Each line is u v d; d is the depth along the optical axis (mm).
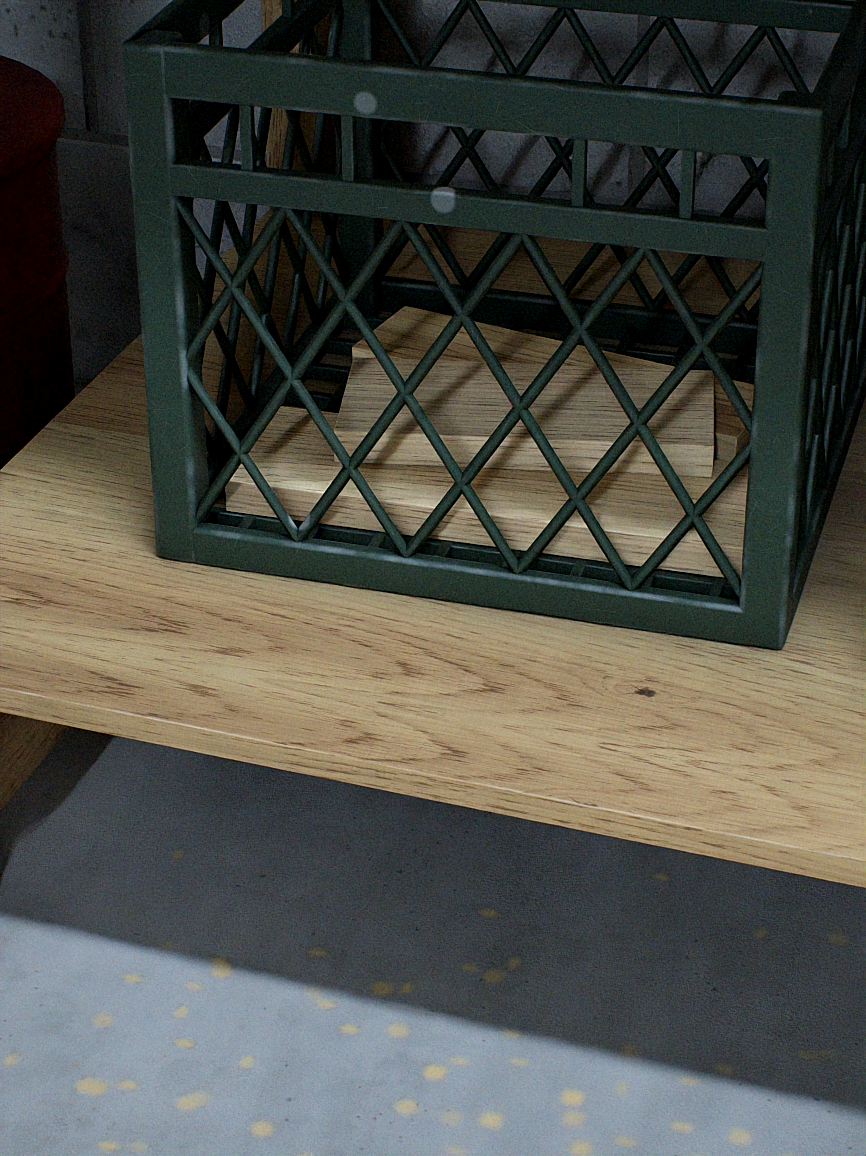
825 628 1269
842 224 1255
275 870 1434
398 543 1284
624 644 1257
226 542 1310
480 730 1193
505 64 1482
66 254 1569
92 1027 1321
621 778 1160
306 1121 1261
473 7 1471
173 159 1209
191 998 1340
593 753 1177
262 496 1336
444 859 1443
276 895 1415
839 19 1411
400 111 1162
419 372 1230
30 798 1494
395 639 1261
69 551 1336
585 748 1180
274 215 1211
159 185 1216
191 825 1471
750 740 1185
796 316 1157
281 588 1303
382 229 1562
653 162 1487
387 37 1727
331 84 1165
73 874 1432
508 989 1346
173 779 1510
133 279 1893
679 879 1426
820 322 1254
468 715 1204
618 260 1527
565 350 1201
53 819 1476
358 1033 1316
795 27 1420
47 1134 1253
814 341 1207
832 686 1224
